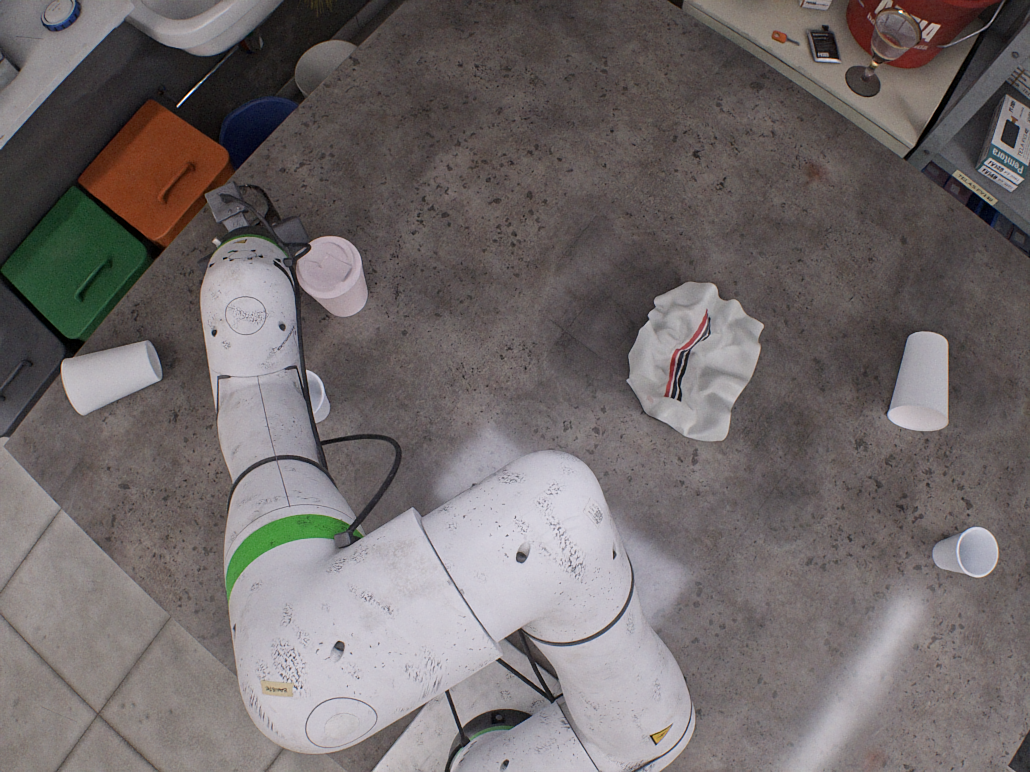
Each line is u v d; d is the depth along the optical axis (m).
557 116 1.223
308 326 1.146
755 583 1.061
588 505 0.514
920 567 1.063
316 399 1.118
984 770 0.994
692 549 1.073
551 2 1.275
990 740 1.004
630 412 1.116
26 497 1.987
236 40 1.462
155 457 1.103
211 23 1.341
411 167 1.203
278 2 1.484
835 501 1.086
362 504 1.088
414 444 1.107
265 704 0.478
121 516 1.084
